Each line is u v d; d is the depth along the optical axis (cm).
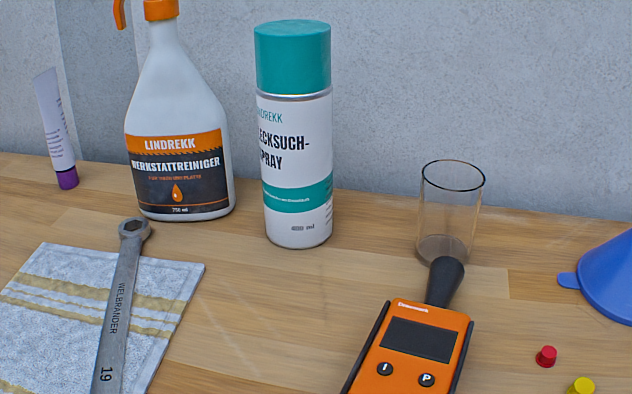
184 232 49.7
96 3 54.0
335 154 57.2
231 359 35.8
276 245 47.9
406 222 50.8
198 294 41.9
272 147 42.3
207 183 48.9
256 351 36.5
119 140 63.7
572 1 42.0
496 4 44.4
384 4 47.3
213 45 53.8
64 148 54.8
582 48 44.0
